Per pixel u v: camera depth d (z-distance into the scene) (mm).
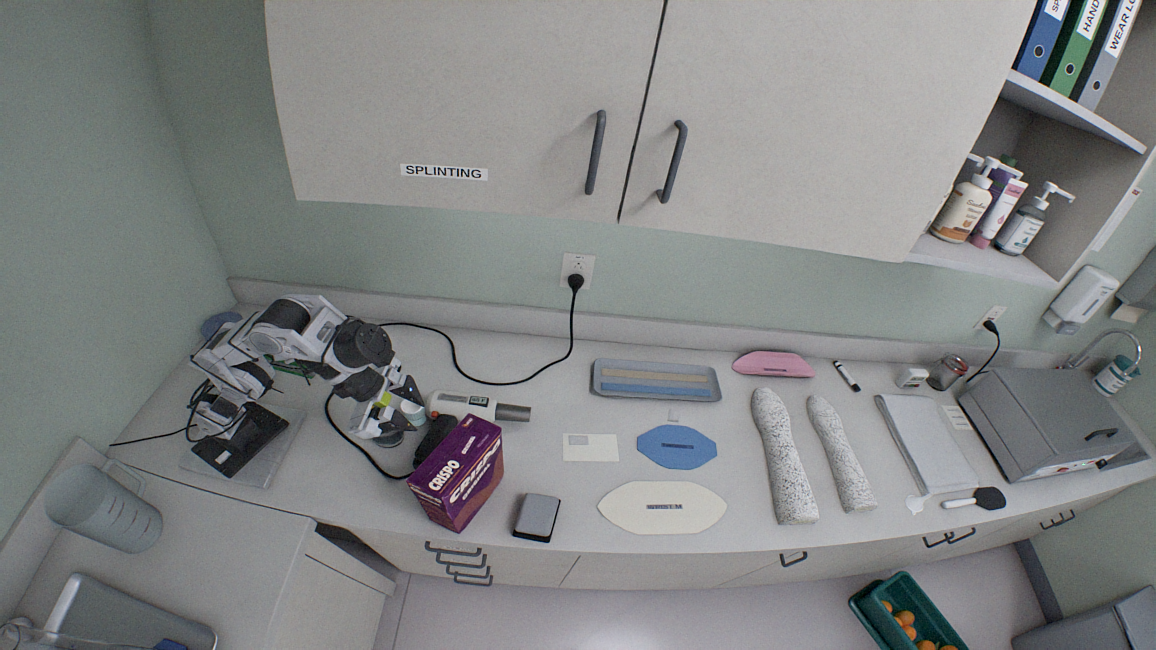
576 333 1125
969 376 1167
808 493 745
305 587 640
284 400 845
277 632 514
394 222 920
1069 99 379
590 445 865
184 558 507
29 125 389
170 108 693
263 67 656
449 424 808
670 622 1185
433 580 1234
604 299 1066
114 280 657
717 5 353
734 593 1284
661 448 872
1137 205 737
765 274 994
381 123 452
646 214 534
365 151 477
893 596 1219
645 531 707
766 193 505
